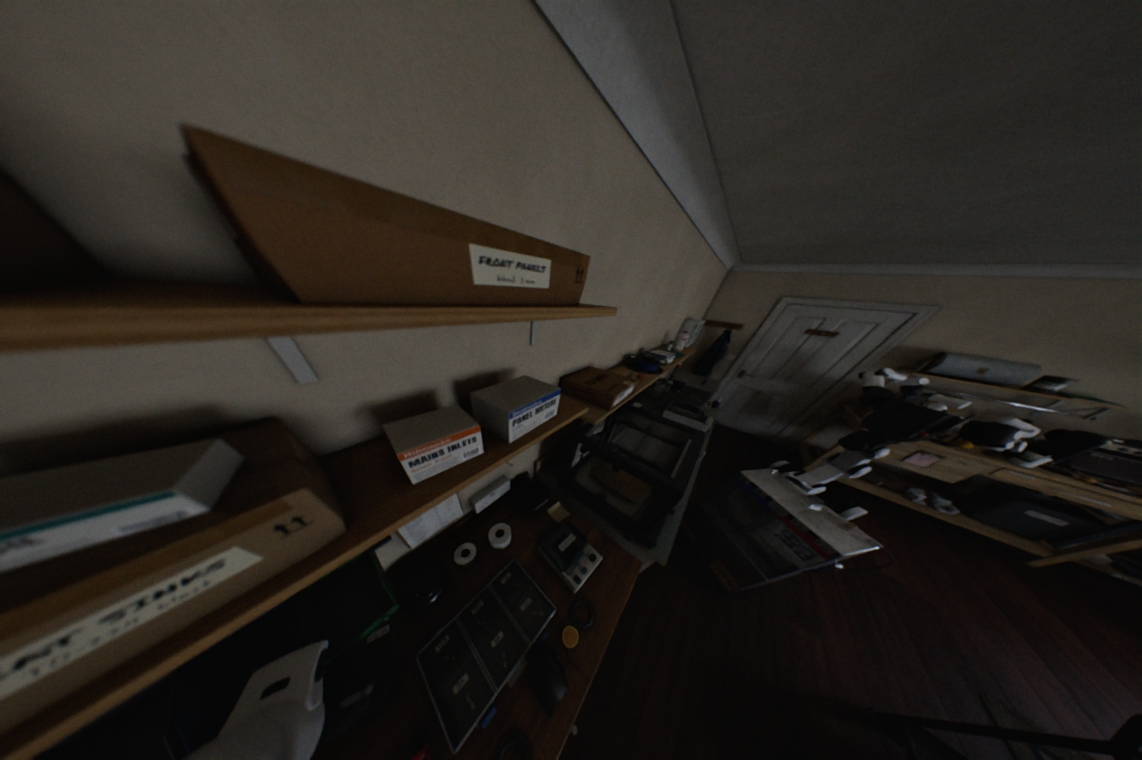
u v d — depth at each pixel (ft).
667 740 2.644
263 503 0.578
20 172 0.456
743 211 3.178
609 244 2.011
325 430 1.088
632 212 2.027
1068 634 3.892
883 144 1.730
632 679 3.045
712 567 4.243
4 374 0.534
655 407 5.651
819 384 7.180
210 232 0.633
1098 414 4.412
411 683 1.514
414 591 1.776
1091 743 1.734
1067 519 4.600
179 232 0.602
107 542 0.475
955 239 3.523
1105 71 1.130
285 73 0.601
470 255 0.630
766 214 3.211
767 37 1.112
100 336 0.287
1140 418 4.480
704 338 8.650
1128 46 1.026
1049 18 0.957
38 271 0.378
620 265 2.323
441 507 1.994
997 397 5.349
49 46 0.427
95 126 0.482
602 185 1.609
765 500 3.579
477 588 2.014
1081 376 4.661
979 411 5.579
